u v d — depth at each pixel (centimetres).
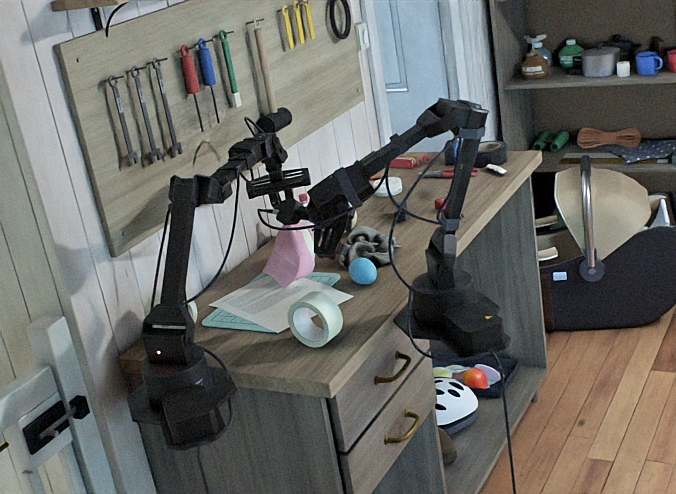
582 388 330.5
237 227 252.6
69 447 205.6
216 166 240.2
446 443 279.3
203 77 232.1
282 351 201.0
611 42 406.1
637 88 416.2
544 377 341.0
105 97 204.7
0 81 184.7
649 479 280.1
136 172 214.3
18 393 191.6
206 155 236.4
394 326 210.1
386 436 212.2
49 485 231.9
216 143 239.7
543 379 339.8
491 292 321.1
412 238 247.1
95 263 206.9
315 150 285.8
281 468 203.4
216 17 237.5
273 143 218.6
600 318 362.4
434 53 391.0
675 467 283.2
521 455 300.9
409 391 222.3
